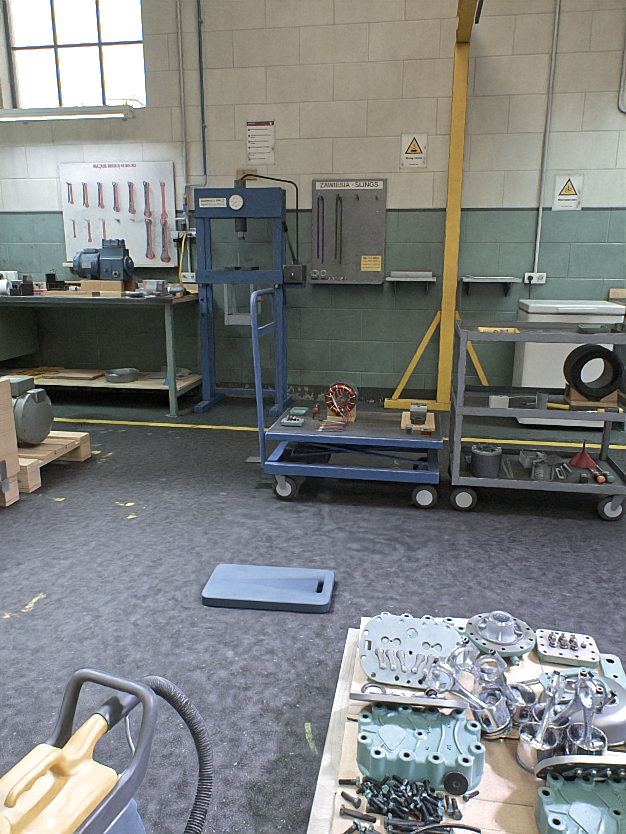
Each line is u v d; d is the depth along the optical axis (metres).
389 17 4.404
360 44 4.475
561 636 1.634
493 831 1.126
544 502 3.033
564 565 2.415
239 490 3.172
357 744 1.257
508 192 4.544
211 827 1.302
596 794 1.134
